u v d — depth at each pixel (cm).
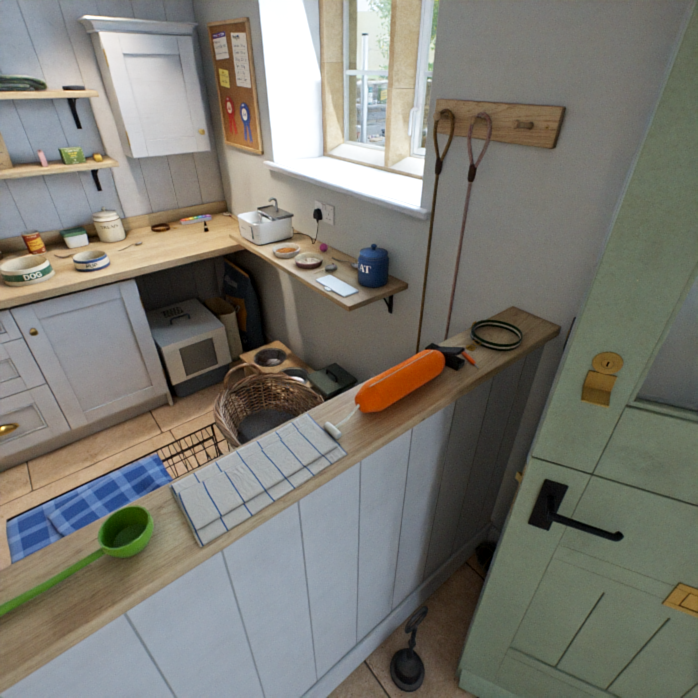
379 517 105.8
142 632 68.3
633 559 84.0
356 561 108.7
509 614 110.4
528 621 109.6
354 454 80.0
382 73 187.2
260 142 211.7
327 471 76.7
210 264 287.4
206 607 76.3
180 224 254.4
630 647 98.7
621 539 77.3
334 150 220.9
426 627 153.1
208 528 66.9
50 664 59.2
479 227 129.2
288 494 72.5
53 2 188.5
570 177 103.9
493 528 172.9
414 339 172.2
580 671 111.5
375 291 157.4
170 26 203.4
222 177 265.8
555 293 117.3
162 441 228.1
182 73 214.9
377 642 145.3
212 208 270.1
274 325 282.8
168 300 280.0
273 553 82.4
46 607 57.8
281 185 212.8
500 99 110.8
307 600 100.7
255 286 285.2
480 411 116.8
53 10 189.6
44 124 203.8
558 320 119.4
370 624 136.9
